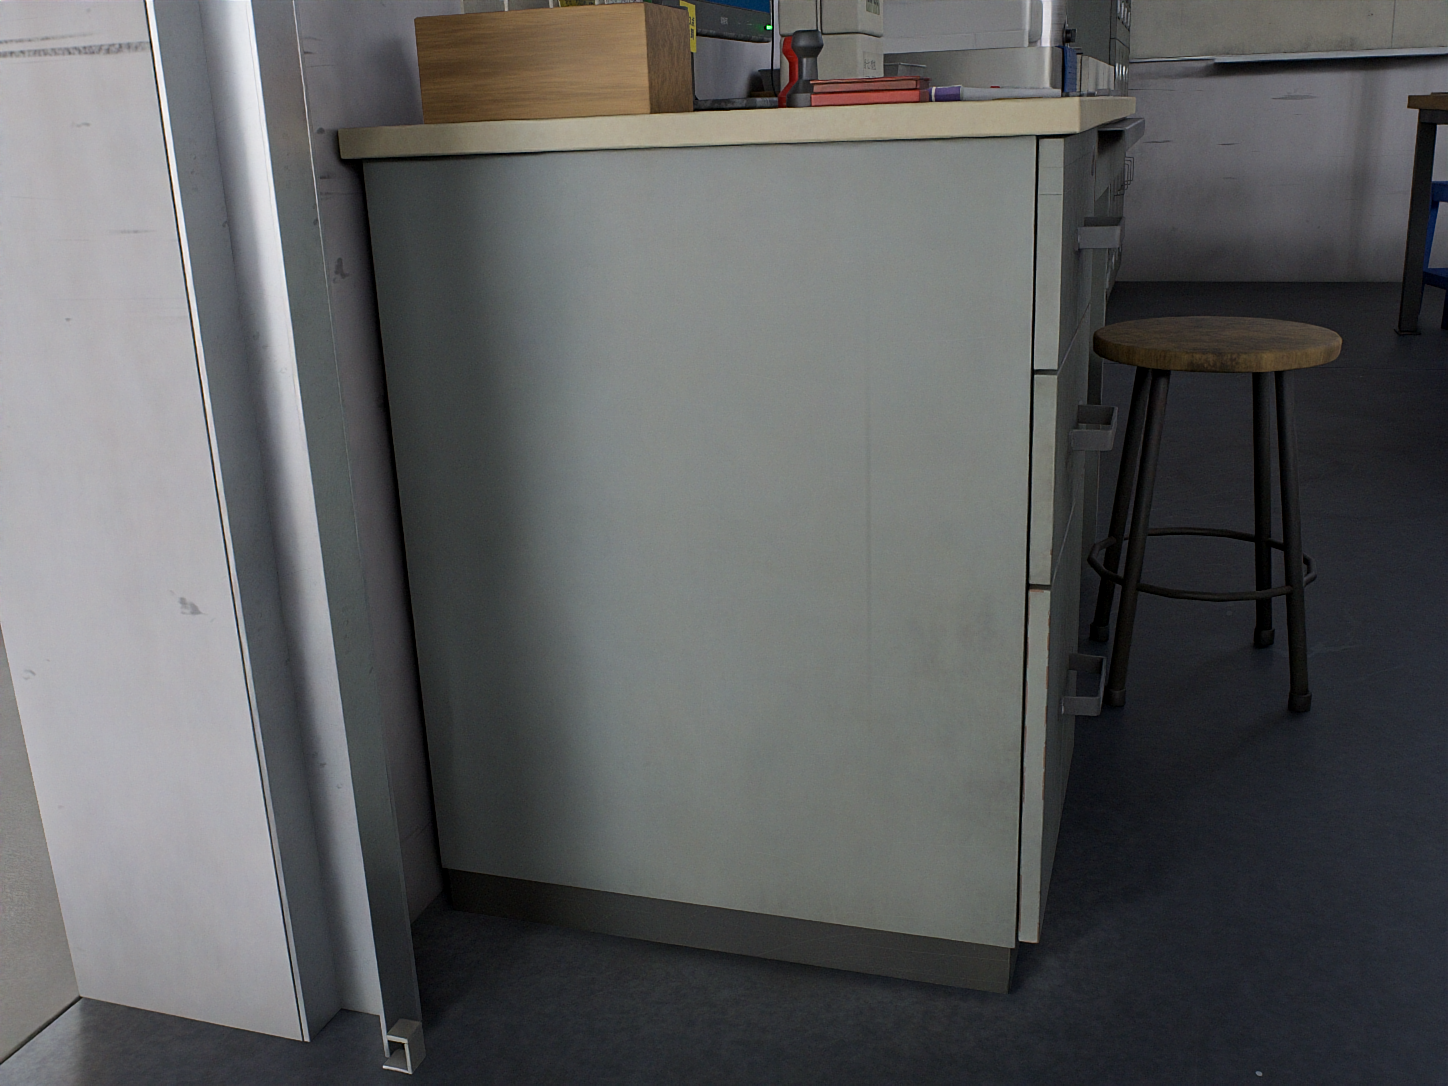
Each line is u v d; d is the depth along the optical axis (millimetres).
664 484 1157
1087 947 1266
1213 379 3759
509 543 1220
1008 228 1011
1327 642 1940
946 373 1056
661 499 1162
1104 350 1710
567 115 1113
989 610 1102
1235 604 2099
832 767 1187
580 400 1158
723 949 1283
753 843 1234
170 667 1100
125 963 1220
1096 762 1619
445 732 1303
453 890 1362
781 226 1062
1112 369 3953
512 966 1274
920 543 1103
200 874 1158
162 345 1011
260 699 1088
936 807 1167
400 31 1243
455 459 1212
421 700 1346
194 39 972
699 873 1261
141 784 1149
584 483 1180
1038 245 1009
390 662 1287
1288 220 5573
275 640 1103
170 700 1111
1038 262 1013
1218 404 3455
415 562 1256
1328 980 1201
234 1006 1193
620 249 1108
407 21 1253
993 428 1058
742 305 1090
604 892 1306
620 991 1231
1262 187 5567
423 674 1291
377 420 1244
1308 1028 1140
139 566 1080
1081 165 1163
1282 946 1253
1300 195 5532
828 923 1239
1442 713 1703
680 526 1164
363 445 1224
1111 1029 1152
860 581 1128
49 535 1099
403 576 1301
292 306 971
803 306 1075
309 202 983
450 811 1329
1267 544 1882
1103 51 4458
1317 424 3207
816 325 1076
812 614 1150
